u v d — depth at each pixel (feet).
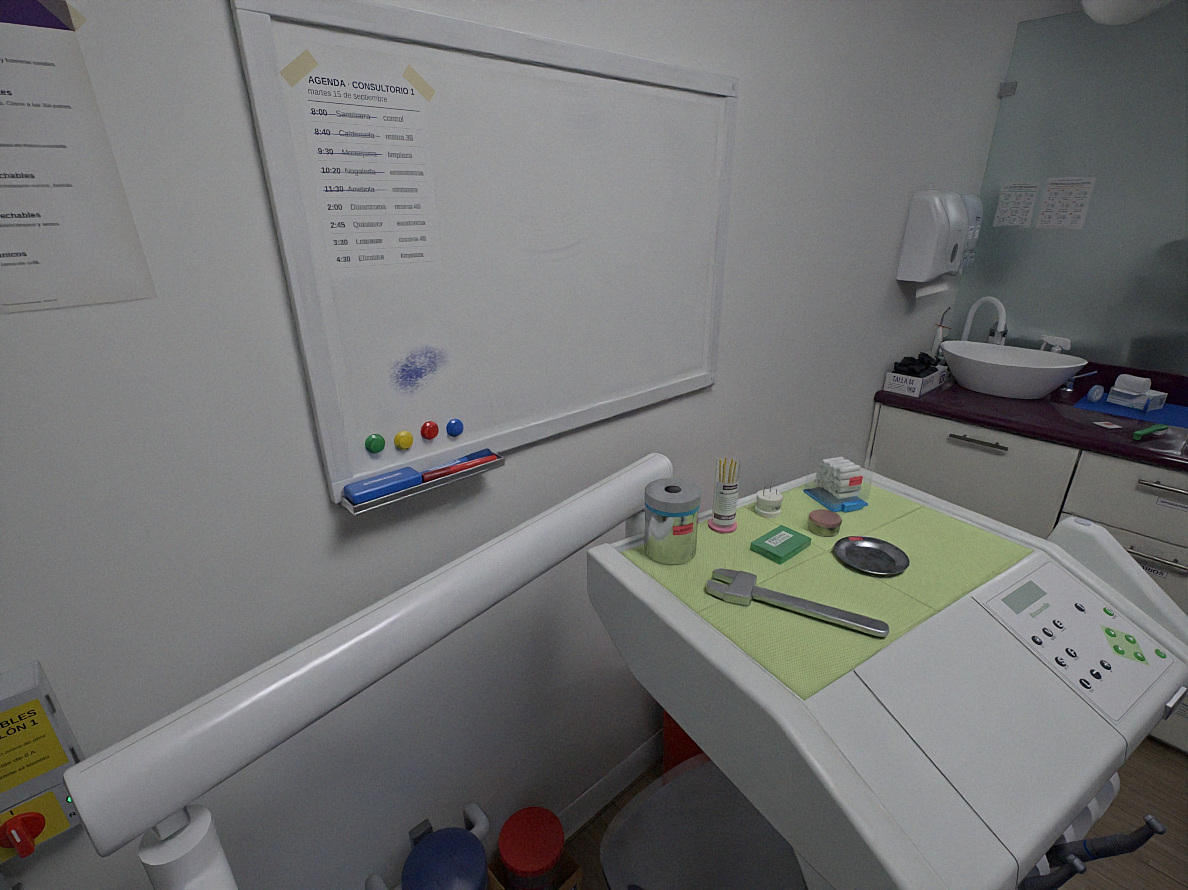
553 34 2.973
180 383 2.327
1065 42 6.488
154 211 2.126
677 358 4.306
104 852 1.412
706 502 5.209
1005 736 1.864
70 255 2.008
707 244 4.171
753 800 1.922
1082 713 1.987
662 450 4.563
